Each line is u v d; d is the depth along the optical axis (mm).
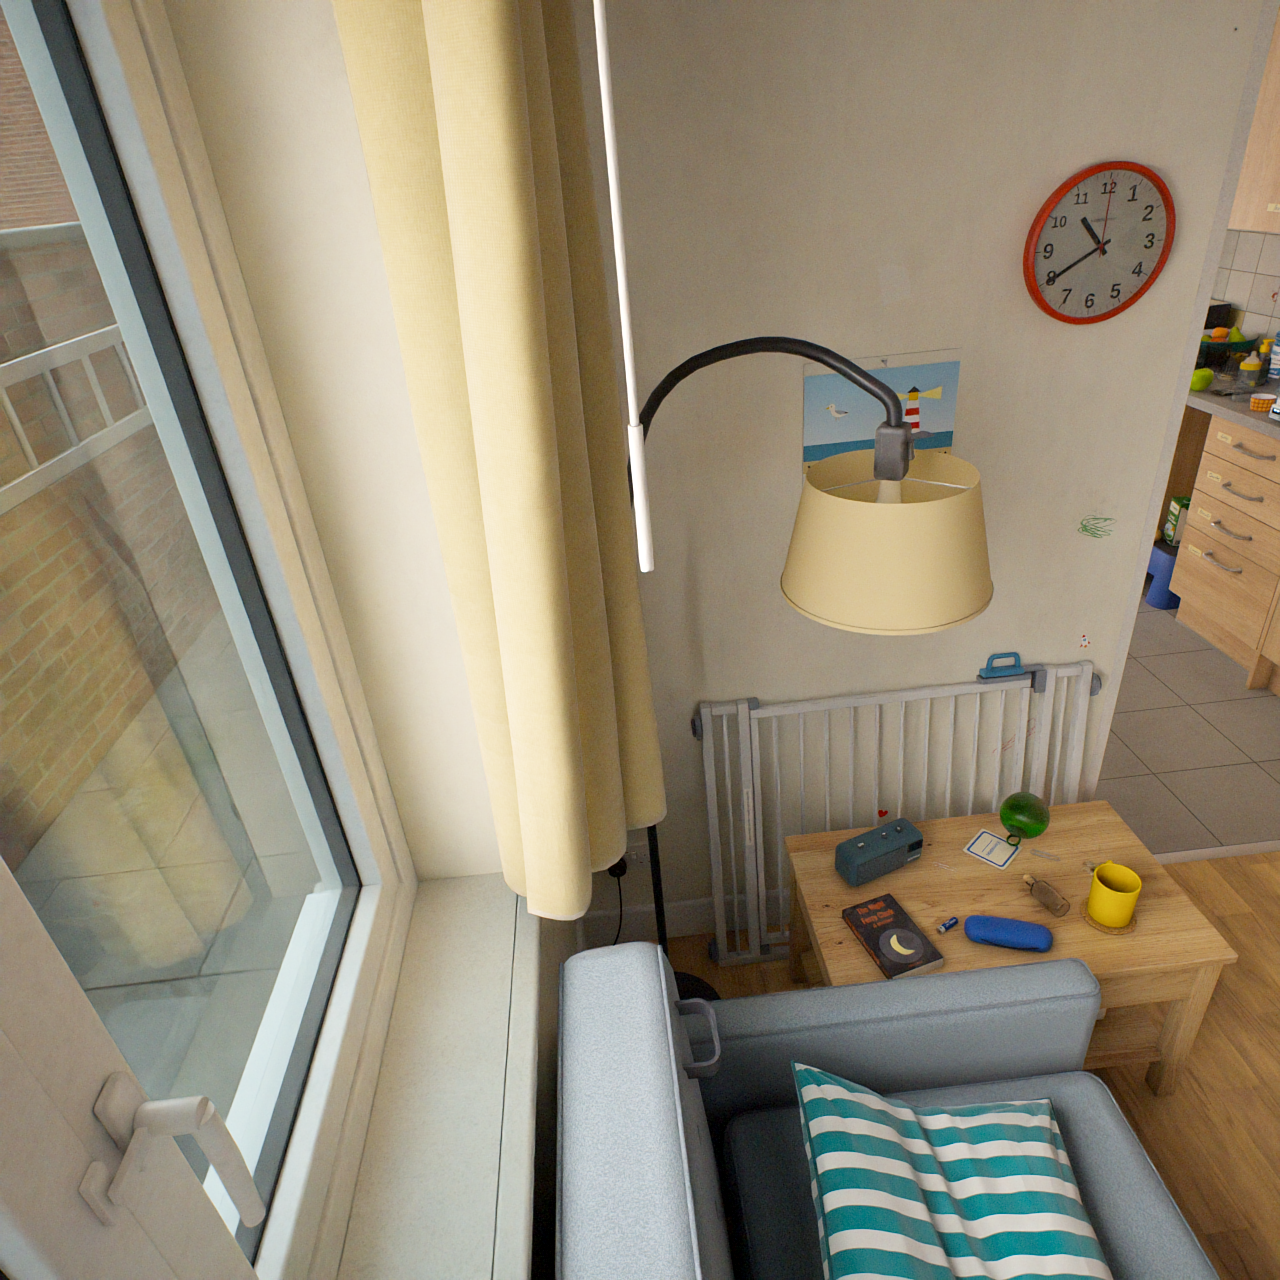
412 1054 1021
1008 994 1385
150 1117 523
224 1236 636
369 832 1083
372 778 1108
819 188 1441
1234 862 2350
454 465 859
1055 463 1716
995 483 1728
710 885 2222
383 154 730
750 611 1831
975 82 1382
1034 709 2017
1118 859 1808
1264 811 2509
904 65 1364
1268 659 2977
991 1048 1414
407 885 1209
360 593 1038
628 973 1138
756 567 1781
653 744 1195
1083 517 1779
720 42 1331
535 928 1175
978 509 1118
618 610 1078
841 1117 1229
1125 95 1407
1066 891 1745
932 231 1487
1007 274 1531
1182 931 1636
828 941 1686
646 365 1563
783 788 2079
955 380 1613
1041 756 2007
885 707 1982
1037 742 2001
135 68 695
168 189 730
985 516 1762
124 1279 509
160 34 733
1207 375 3108
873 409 1629
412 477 972
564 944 1840
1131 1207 1240
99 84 680
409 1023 1059
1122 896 1603
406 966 1137
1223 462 3036
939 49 1356
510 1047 1019
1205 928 1638
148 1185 552
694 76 1350
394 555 1017
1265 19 1369
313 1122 837
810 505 1158
